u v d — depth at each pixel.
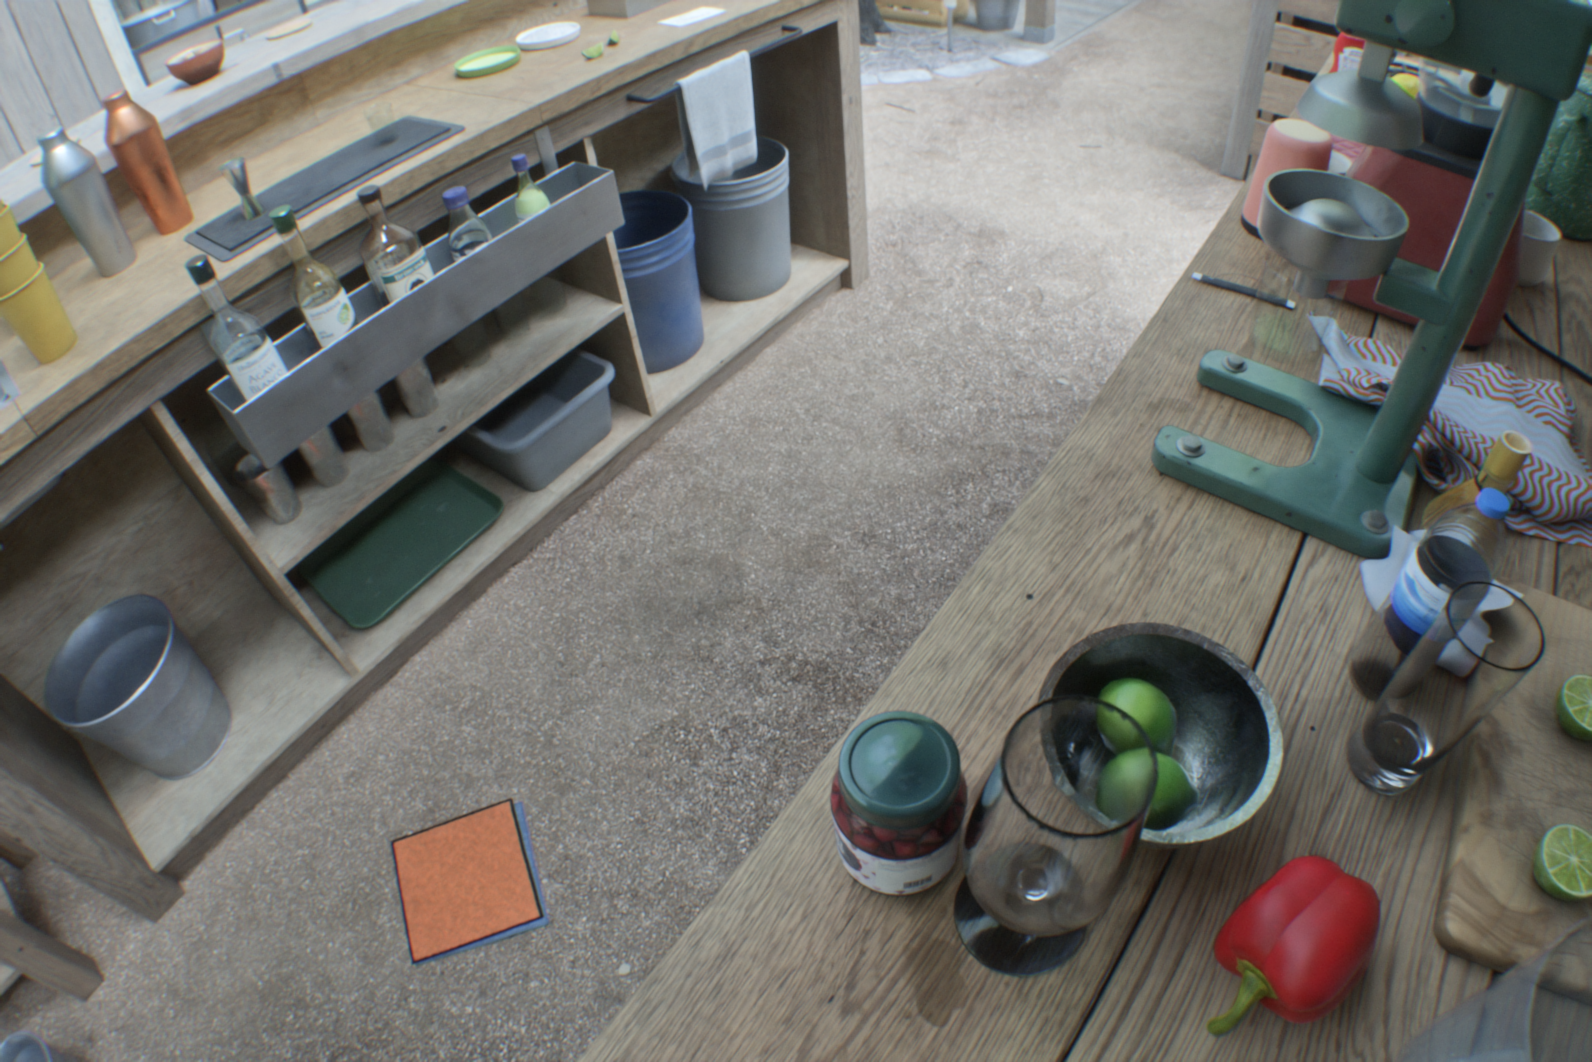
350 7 1.514
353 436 1.544
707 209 2.109
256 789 1.449
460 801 1.464
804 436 2.087
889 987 0.425
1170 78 3.748
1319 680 0.533
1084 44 4.114
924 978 0.427
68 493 1.289
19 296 0.860
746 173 2.323
